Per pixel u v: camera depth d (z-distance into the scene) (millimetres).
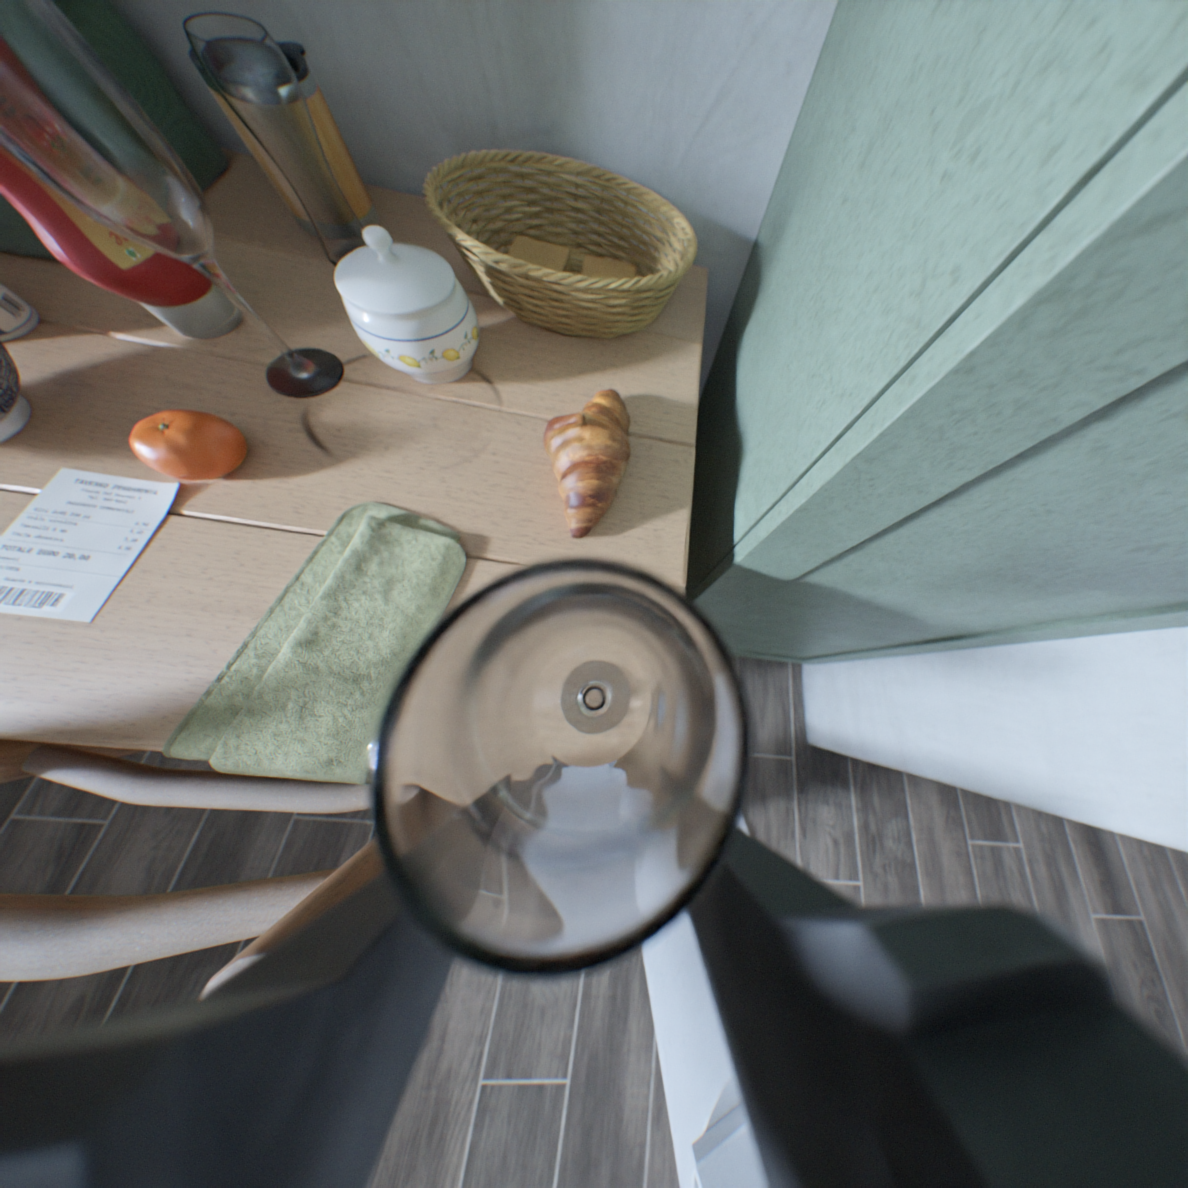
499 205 366
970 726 560
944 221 135
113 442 257
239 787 263
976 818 983
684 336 396
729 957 65
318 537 256
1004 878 938
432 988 64
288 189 323
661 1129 682
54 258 298
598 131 357
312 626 227
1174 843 355
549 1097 674
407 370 290
